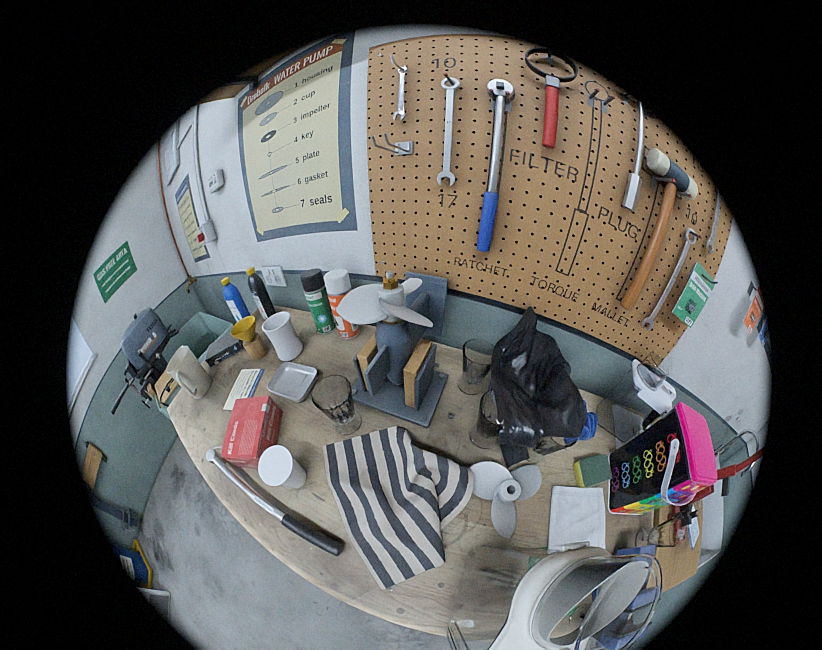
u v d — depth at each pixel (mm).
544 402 364
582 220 226
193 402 432
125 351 350
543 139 137
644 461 238
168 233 552
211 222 476
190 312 1102
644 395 279
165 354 886
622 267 240
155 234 429
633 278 223
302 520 297
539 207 249
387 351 358
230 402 444
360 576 243
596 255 257
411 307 423
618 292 278
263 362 544
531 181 219
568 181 187
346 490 334
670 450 173
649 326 265
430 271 435
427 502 314
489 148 198
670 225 113
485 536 294
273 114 146
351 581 234
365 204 370
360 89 128
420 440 416
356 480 345
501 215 290
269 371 522
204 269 788
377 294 319
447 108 144
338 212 398
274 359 552
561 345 456
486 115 145
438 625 182
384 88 122
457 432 428
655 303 235
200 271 824
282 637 365
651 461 218
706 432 129
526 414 314
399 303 306
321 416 442
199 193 333
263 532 264
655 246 149
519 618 72
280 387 483
